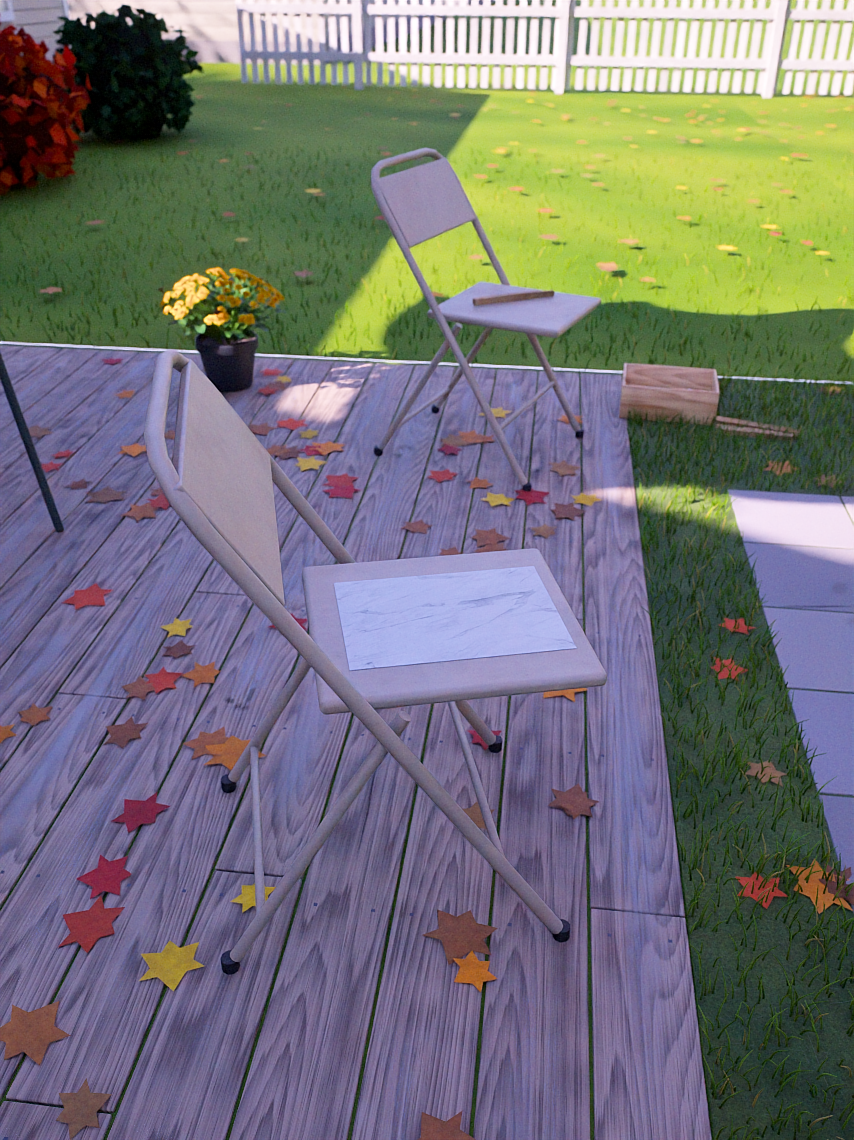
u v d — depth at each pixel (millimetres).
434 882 1605
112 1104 1288
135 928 1524
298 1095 1300
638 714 1972
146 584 2375
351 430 3177
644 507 2729
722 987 1440
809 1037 1373
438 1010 1407
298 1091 1305
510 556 1597
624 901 1575
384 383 3540
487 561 1583
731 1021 1394
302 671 1676
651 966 1472
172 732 1916
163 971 1455
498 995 1428
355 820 1721
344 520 2658
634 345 3889
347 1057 1346
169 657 2124
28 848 1661
